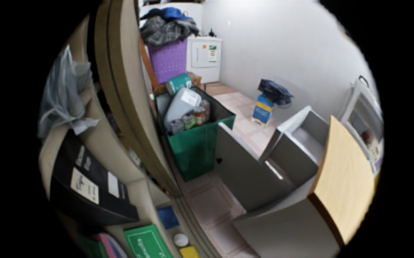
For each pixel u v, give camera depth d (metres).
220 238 0.408
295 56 0.679
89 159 0.118
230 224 0.468
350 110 0.247
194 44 1.310
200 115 0.556
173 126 0.467
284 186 0.204
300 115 0.224
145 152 0.239
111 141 0.158
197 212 0.518
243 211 0.520
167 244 0.154
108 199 0.116
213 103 0.616
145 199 0.231
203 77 1.829
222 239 0.403
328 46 0.262
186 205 0.481
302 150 0.147
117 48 0.075
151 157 0.244
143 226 0.175
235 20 0.977
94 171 0.123
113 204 0.123
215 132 0.471
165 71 0.649
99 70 0.077
